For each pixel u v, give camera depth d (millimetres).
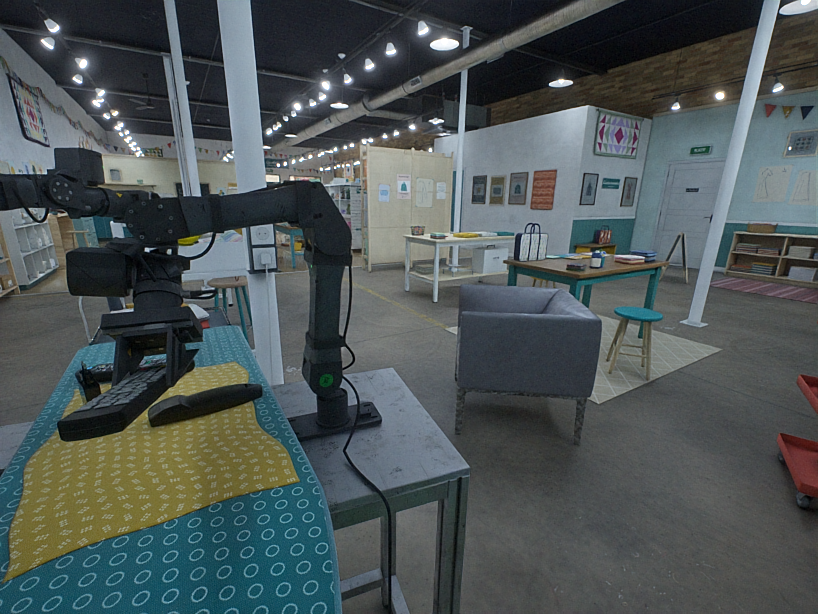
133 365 486
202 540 417
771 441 2079
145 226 506
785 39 6076
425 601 1224
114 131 17596
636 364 3035
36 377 2689
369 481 592
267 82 9810
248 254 1503
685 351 3317
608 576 1315
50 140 8721
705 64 6996
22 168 6775
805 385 1717
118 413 339
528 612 1196
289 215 586
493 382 1968
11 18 6443
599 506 1617
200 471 521
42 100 8593
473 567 1340
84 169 730
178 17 6323
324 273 636
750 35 6422
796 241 6266
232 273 2586
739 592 1267
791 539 1471
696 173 7357
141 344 499
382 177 6413
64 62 8542
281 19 6342
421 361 3047
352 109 9302
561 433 2124
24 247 5302
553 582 1291
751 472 1836
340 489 582
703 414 2336
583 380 1901
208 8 6007
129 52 7893
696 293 4001
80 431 329
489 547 1419
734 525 1531
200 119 14603
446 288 5589
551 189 7609
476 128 10827
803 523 1545
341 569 1326
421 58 7999
